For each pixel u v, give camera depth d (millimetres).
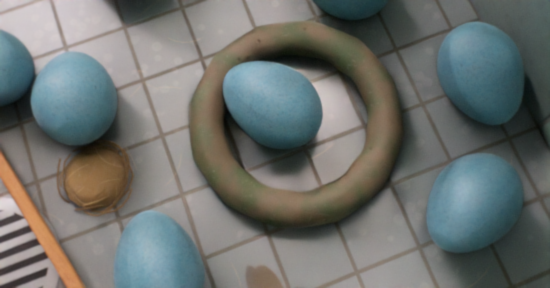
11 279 412
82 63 406
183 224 425
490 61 396
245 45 437
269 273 413
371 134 421
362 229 423
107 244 421
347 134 444
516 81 403
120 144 442
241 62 436
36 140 443
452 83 413
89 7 476
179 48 465
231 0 478
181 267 364
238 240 421
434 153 439
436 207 382
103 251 419
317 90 454
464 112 428
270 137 399
